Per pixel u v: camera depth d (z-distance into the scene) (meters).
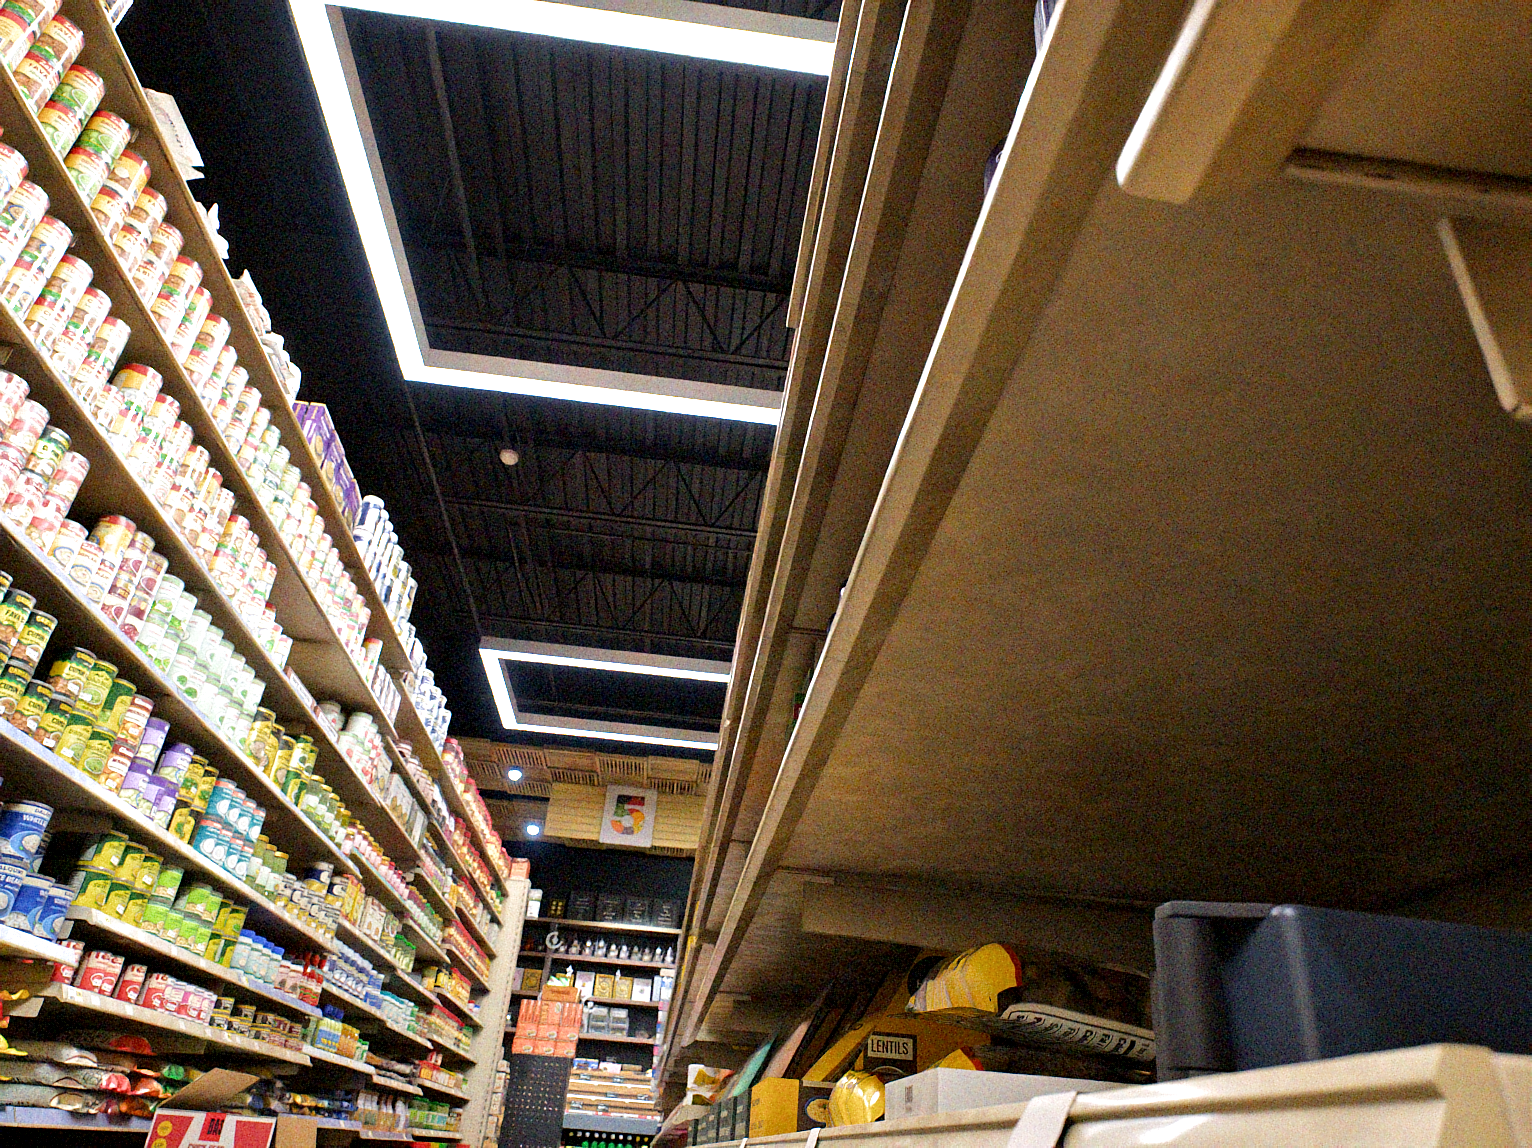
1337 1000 0.189
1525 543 0.331
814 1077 0.780
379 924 4.654
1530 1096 0.091
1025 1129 0.184
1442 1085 0.091
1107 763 0.528
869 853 0.709
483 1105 7.410
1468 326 0.252
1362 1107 0.101
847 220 0.714
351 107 3.373
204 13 4.081
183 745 2.593
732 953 1.061
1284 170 0.147
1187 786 0.549
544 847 12.316
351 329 5.633
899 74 0.408
